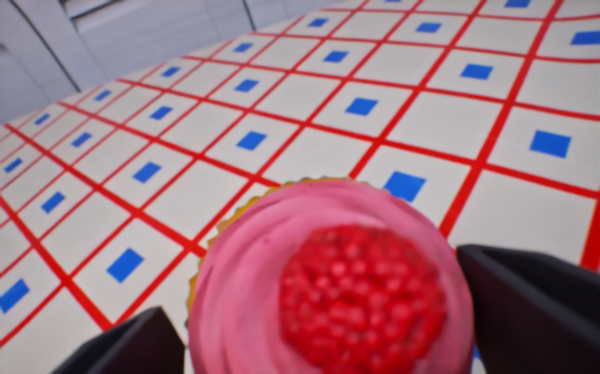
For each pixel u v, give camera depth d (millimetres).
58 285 286
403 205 81
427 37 395
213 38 733
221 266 70
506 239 212
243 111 392
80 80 750
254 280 52
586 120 256
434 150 277
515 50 337
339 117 338
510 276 54
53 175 410
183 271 261
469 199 238
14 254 330
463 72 334
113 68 744
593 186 218
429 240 67
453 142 277
